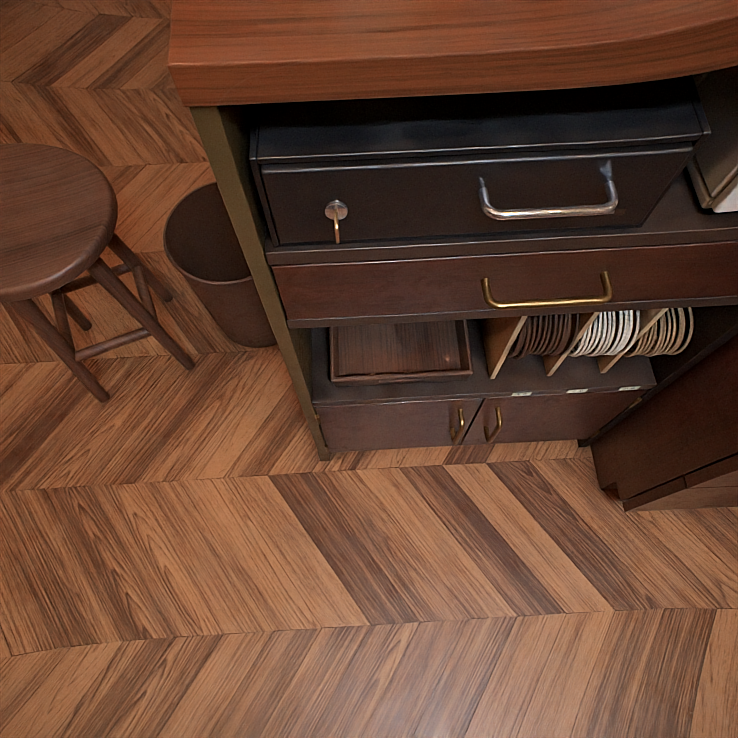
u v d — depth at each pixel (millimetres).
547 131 385
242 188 391
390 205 420
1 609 1020
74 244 802
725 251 504
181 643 990
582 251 491
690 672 971
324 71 305
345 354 837
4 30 1644
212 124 339
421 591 1024
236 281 953
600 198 427
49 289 790
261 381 1201
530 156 386
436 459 1126
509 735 931
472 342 850
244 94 316
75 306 1172
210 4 317
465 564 1043
